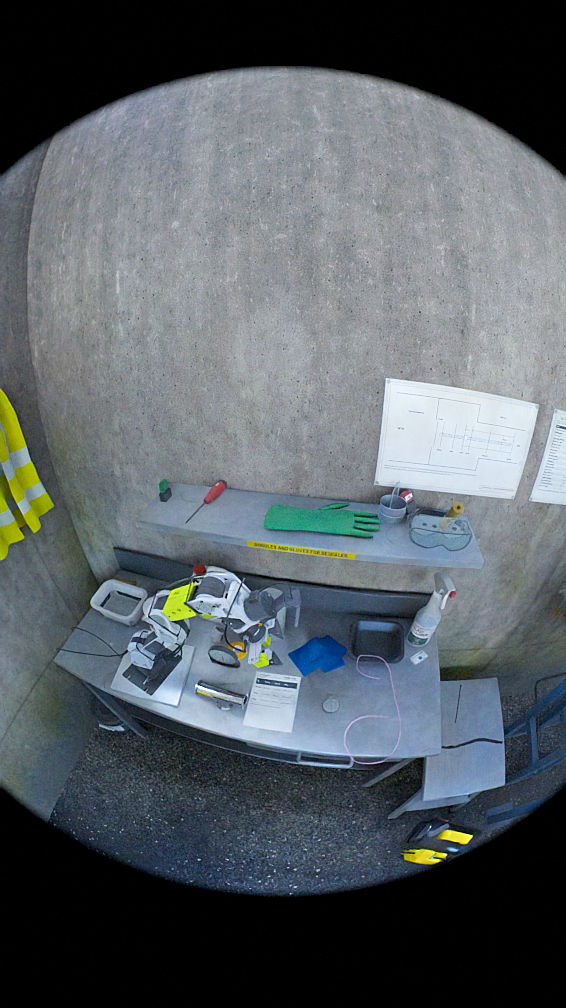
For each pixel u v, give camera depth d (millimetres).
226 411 890
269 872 587
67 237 682
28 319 851
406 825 790
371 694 832
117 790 931
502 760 715
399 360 731
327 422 847
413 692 817
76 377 932
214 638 1006
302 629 1075
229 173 555
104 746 1167
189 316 777
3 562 876
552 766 753
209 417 909
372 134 426
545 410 679
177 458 997
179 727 1158
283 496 968
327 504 930
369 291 666
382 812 900
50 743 883
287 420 868
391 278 637
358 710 786
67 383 950
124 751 1174
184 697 819
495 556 926
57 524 1187
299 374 802
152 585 1238
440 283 612
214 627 1014
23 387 918
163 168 552
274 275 690
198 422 923
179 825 820
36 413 1011
